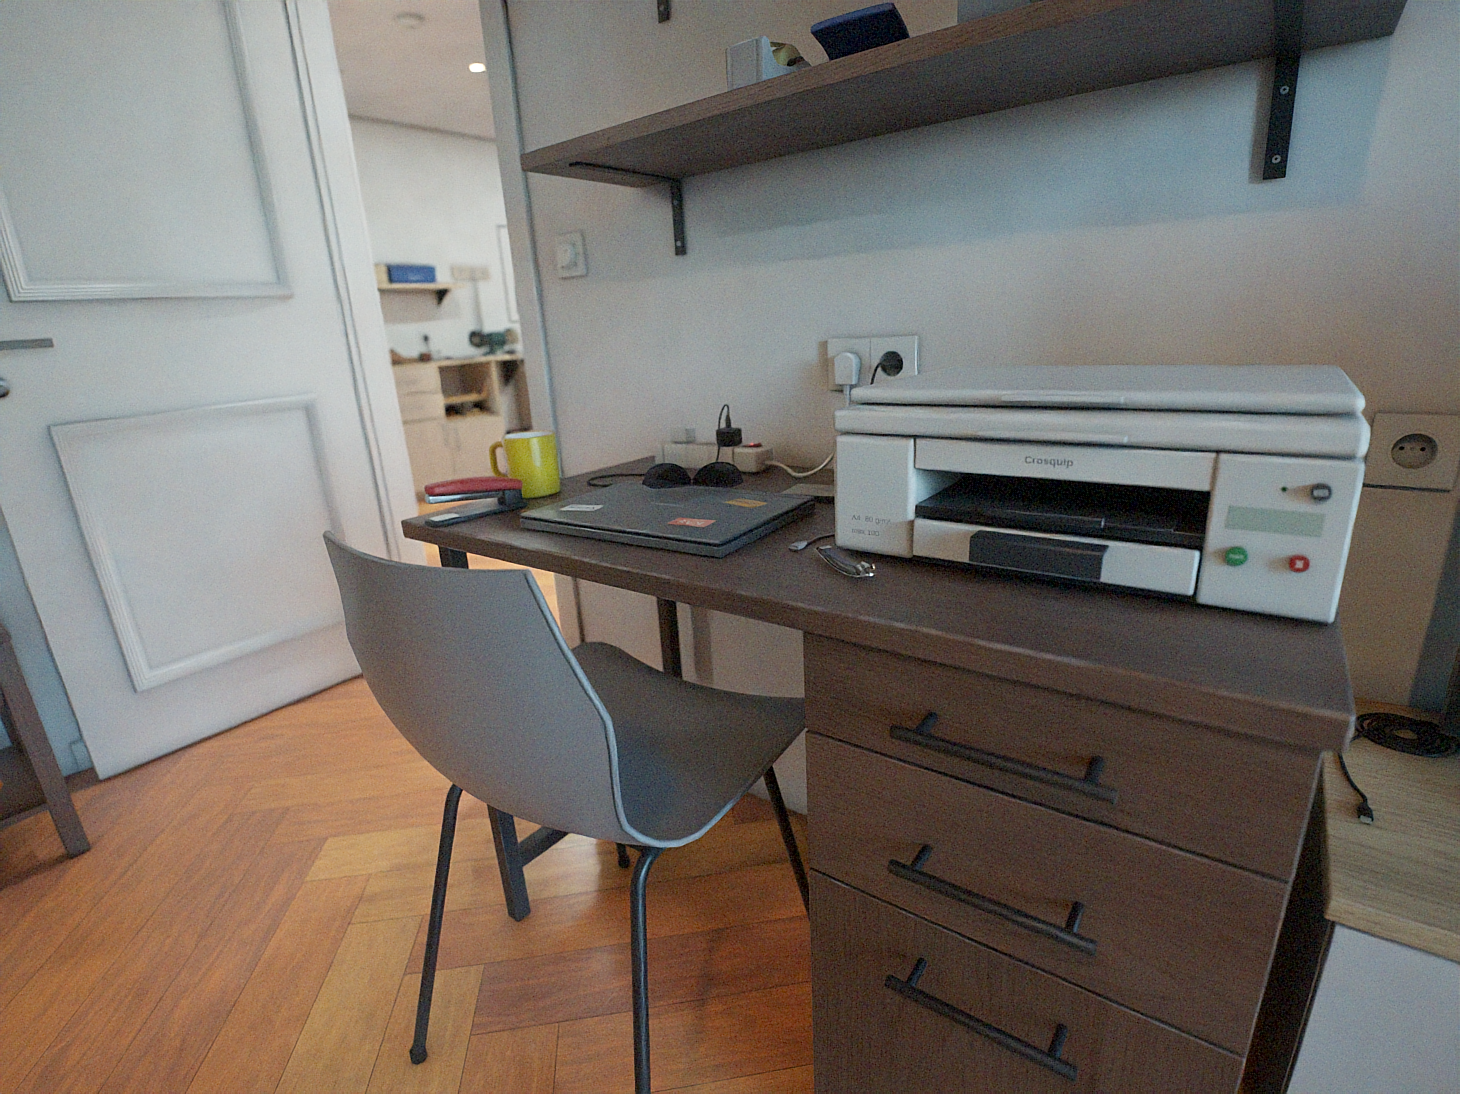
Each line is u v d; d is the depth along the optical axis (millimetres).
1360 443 486
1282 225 798
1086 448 597
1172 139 837
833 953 759
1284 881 477
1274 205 798
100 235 1615
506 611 628
